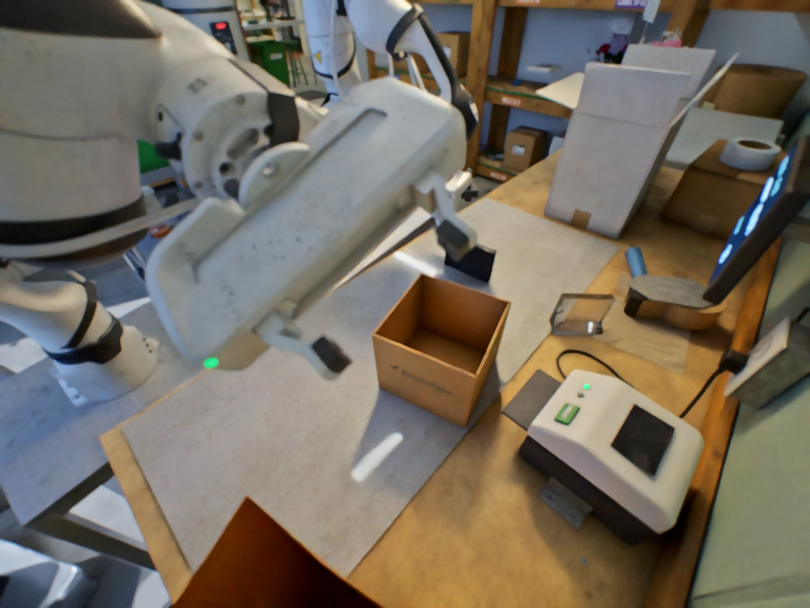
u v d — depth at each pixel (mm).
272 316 181
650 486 387
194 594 190
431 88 3109
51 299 584
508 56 2922
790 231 504
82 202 219
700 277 845
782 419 416
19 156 188
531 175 1278
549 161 1370
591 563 441
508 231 998
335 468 525
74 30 175
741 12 1996
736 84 1846
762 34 1986
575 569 436
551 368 657
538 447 481
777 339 438
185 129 194
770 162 898
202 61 209
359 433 565
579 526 468
